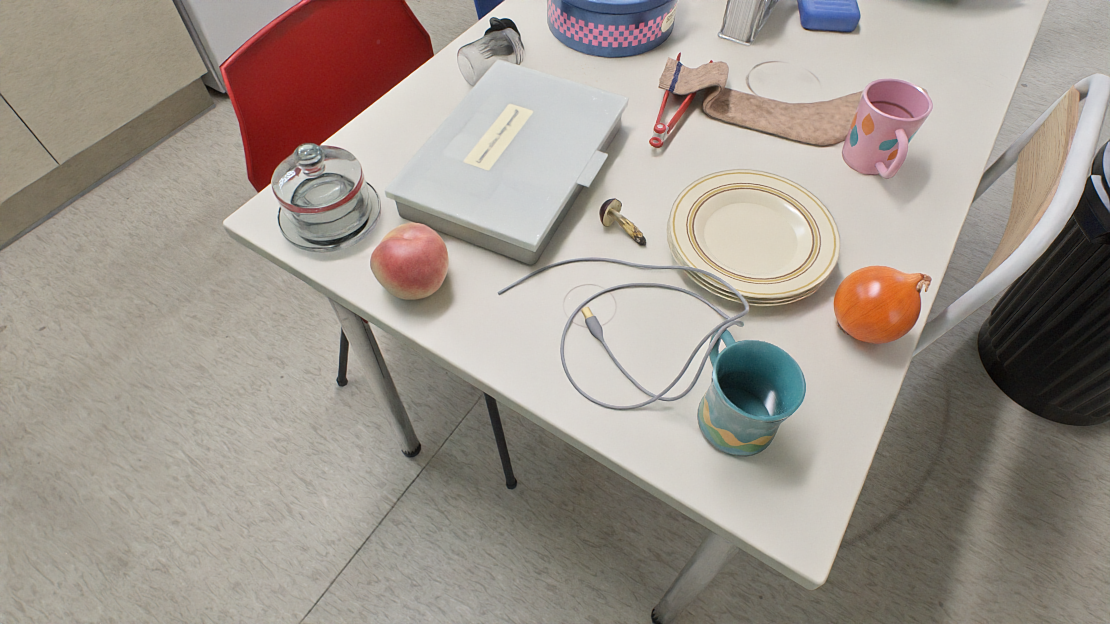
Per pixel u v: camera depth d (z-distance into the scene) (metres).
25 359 1.511
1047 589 1.232
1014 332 1.391
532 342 0.675
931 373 1.501
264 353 1.523
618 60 0.957
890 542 1.281
